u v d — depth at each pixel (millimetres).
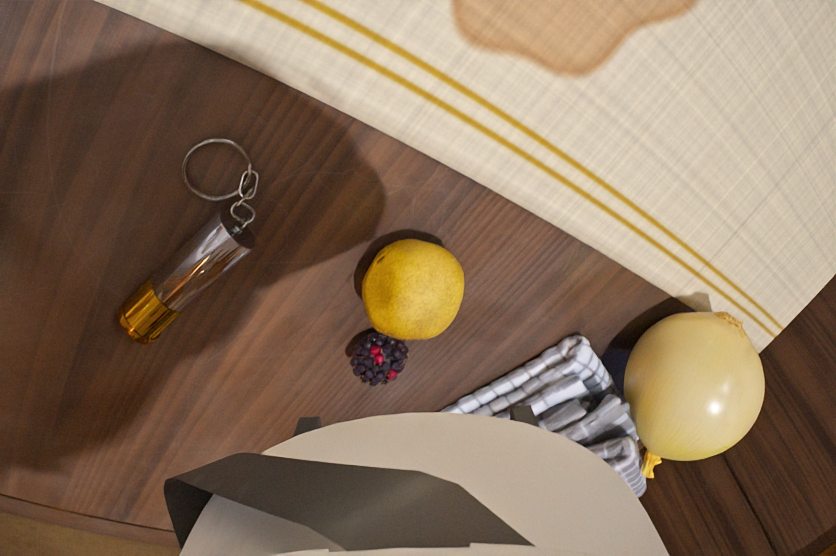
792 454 759
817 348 775
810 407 758
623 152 248
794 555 695
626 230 282
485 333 308
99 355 247
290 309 260
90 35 156
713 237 306
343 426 88
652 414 305
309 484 56
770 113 254
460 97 210
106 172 191
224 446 316
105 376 256
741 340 298
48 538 397
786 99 250
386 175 226
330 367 293
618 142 243
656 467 947
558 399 316
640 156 252
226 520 71
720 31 214
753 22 214
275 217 225
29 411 257
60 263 209
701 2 203
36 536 390
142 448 300
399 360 273
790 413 783
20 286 209
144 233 213
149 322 216
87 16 152
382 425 85
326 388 304
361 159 219
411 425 84
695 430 290
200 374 272
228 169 206
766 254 336
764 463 793
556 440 85
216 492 62
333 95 196
